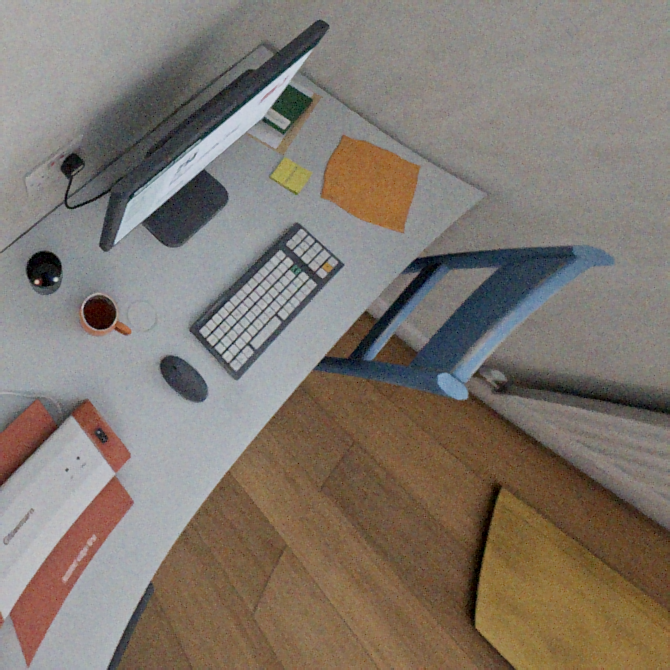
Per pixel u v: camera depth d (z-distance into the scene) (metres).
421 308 1.538
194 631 1.386
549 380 1.425
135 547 0.841
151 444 0.903
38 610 0.787
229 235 1.083
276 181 1.139
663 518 1.534
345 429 1.569
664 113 0.934
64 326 0.997
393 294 1.587
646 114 0.941
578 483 1.569
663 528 1.555
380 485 1.518
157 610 1.394
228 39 1.097
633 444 1.336
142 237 1.082
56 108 0.736
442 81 1.054
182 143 0.713
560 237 1.133
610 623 1.447
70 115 0.793
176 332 0.991
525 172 1.077
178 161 0.751
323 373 1.635
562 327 1.286
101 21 0.640
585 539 1.526
